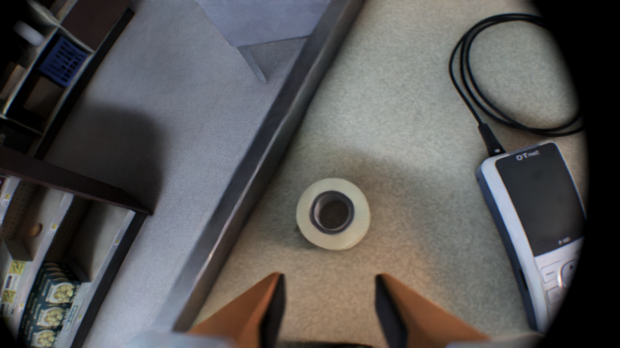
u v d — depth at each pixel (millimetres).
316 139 250
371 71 251
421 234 194
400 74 239
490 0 227
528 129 180
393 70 243
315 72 252
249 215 251
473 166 194
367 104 242
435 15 244
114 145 1763
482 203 184
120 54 2145
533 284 137
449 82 220
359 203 198
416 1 257
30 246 1050
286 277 220
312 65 246
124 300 1335
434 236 190
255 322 60
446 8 242
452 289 175
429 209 197
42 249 1024
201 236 232
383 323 74
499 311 159
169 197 1433
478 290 169
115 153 1731
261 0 909
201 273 222
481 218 182
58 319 1145
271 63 1467
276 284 84
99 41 2104
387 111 233
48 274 1143
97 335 1332
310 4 894
